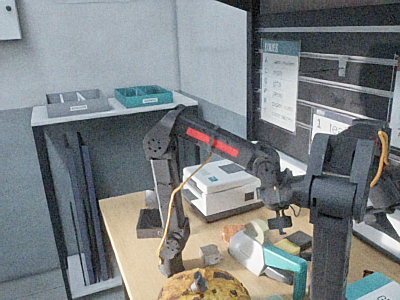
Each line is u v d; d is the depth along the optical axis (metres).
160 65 2.269
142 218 1.141
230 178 1.176
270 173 0.768
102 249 2.078
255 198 1.220
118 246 1.066
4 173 2.095
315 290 0.592
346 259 0.553
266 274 0.918
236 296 0.708
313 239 0.555
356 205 0.486
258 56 1.344
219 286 0.724
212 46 1.806
